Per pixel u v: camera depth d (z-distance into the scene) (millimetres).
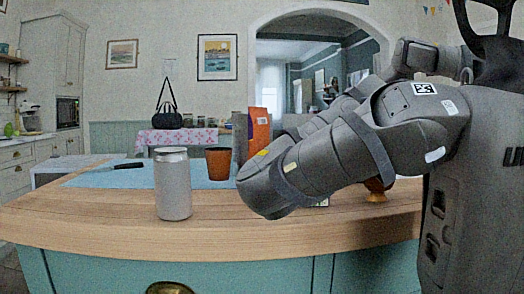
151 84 3382
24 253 456
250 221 515
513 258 207
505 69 227
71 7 3140
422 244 302
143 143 2867
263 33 6267
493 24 2307
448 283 234
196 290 519
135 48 3305
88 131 3314
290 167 305
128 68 3323
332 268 559
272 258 496
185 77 3430
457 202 243
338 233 509
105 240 456
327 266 550
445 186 266
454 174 243
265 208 336
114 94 3328
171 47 3379
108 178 797
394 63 538
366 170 271
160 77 3391
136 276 502
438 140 228
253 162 357
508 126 198
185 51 3405
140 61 3342
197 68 3419
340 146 273
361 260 559
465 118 220
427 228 295
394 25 3721
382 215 521
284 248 498
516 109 199
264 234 491
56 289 480
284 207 348
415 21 3762
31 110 2261
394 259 571
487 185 206
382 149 242
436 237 273
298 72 10526
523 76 211
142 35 3318
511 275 211
